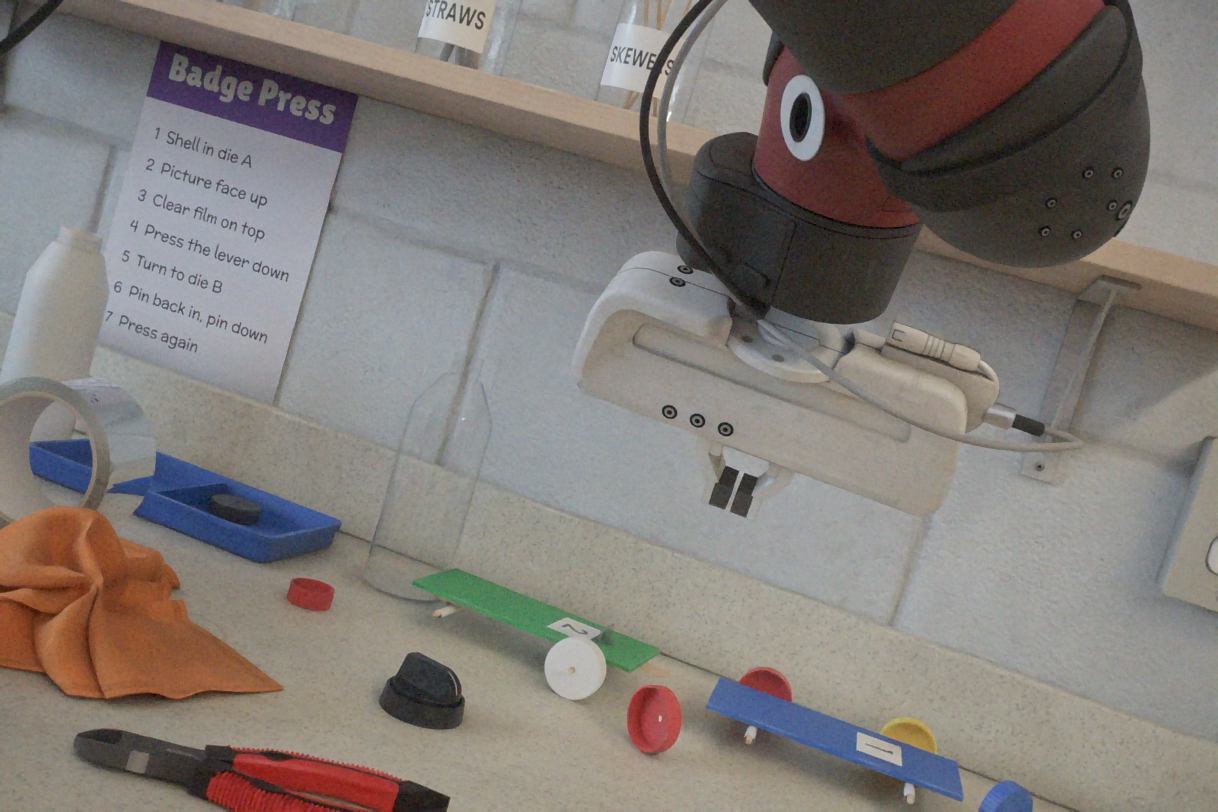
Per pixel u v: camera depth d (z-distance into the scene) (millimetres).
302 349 1131
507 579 1038
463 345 1090
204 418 1115
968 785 908
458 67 852
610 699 862
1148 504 942
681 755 797
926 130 381
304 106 1129
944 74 363
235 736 637
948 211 401
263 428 1099
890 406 562
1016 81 369
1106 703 950
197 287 1158
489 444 1083
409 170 1104
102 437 808
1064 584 958
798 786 804
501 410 1080
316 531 982
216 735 632
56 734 584
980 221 414
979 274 975
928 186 395
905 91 369
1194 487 907
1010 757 932
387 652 823
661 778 749
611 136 836
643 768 756
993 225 415
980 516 974
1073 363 950
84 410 810
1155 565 941
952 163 387
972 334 976
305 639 801
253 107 1143
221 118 1151
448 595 886
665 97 524
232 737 635
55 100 1202
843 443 627
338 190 1122
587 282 1063
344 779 600
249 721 659
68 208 1198
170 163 1166
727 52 1028
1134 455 948
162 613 758
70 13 1175
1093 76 377
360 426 1116
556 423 1067
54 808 522
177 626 754
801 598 976
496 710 778
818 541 1008
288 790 566
